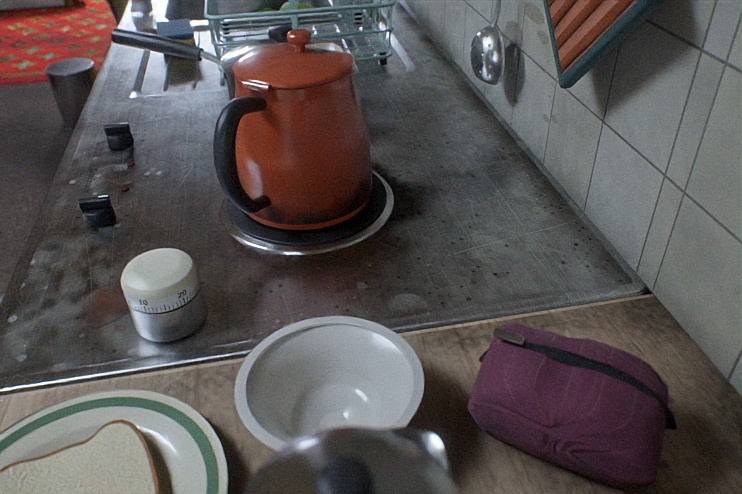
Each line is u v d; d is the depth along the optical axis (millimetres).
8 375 508
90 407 461
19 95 3272
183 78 1037
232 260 626
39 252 642
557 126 716
